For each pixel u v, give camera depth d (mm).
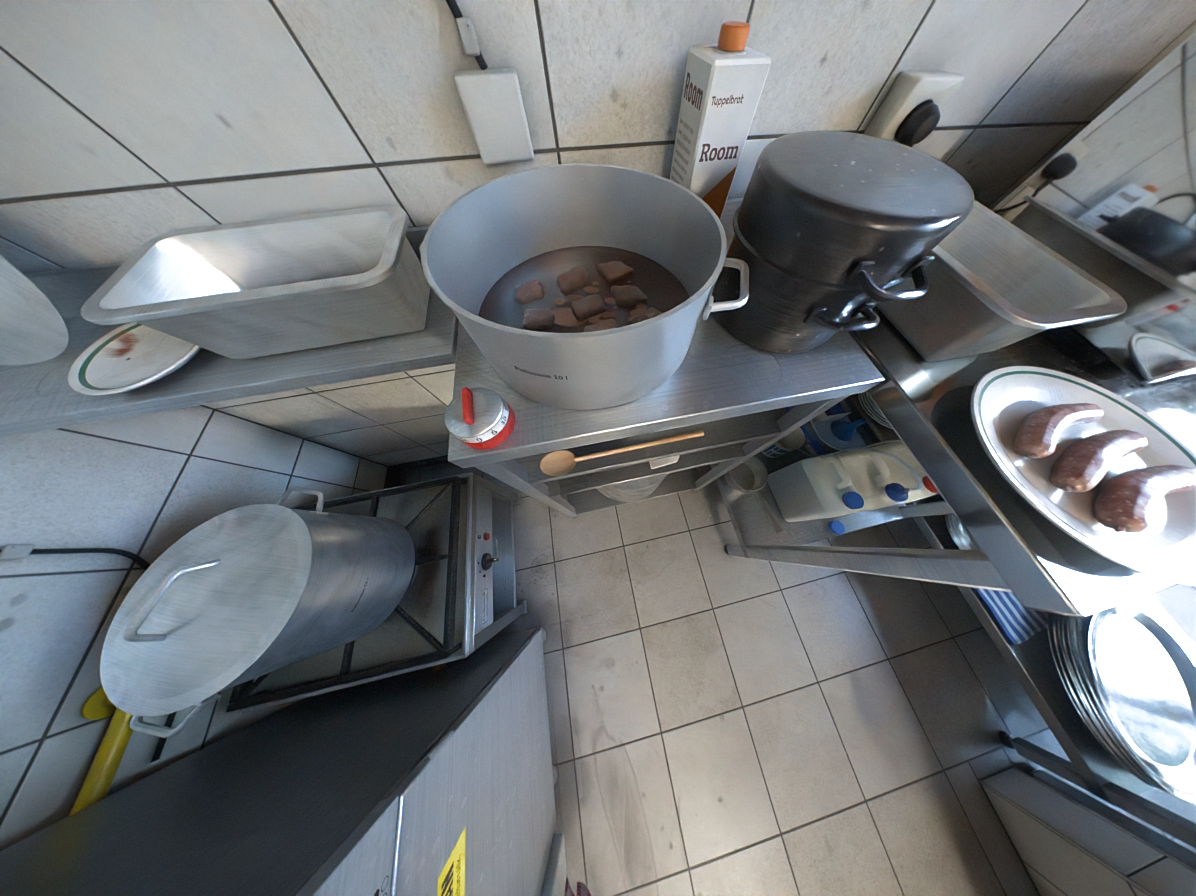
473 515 718
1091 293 287
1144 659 688
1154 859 553
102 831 303
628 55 284
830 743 803
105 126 251
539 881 502
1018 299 334
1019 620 778
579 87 297
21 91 225
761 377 343
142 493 493
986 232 351
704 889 678
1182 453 281
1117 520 244
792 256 250
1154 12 330
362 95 270
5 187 269
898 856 705
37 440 405
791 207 227
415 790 284
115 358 335
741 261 284
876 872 693
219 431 615
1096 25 332
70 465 428
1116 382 350
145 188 293
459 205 284
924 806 746
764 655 898
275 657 374
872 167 241
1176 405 335
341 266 365
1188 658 678
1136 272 304
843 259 232
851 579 1002
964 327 306
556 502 689
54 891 235
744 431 517
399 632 596
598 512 1099
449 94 282
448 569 607
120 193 292
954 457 300
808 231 229
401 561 570
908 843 716
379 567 514
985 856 706
